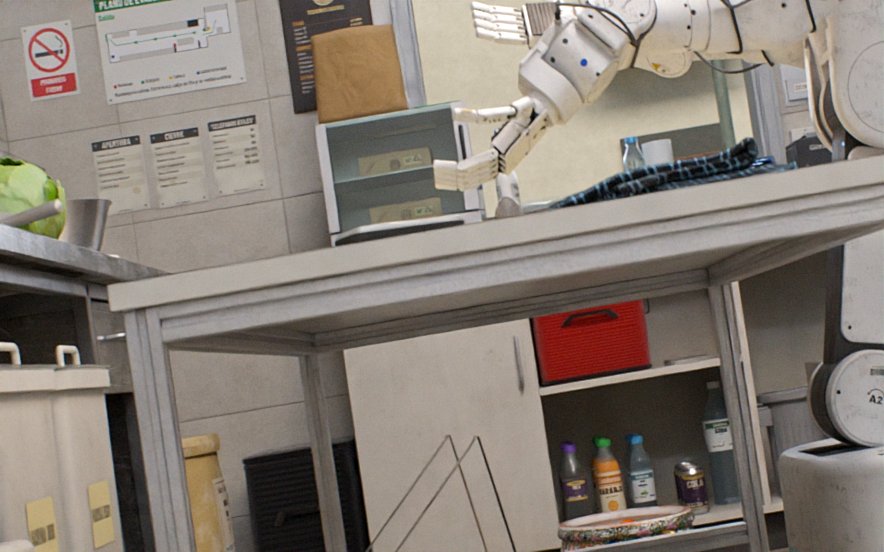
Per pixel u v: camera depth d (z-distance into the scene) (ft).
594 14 8.018
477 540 15.915
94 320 11.249
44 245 9.600
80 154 17.876
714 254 9.860
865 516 8.192
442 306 10.691
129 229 17.854
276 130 17.898
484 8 9.784
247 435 17.793
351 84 16.642
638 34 8.070
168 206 17.856
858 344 8.825
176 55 17.907
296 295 6.225
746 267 9.984
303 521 16.351
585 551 11.610
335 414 17.805
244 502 17.770
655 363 17.777
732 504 16.636
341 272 6.196
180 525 6.194
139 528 12.223
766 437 17.759
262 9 17.938
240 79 17.903
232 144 17.881
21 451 8.892
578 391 17.762
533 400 15.960
